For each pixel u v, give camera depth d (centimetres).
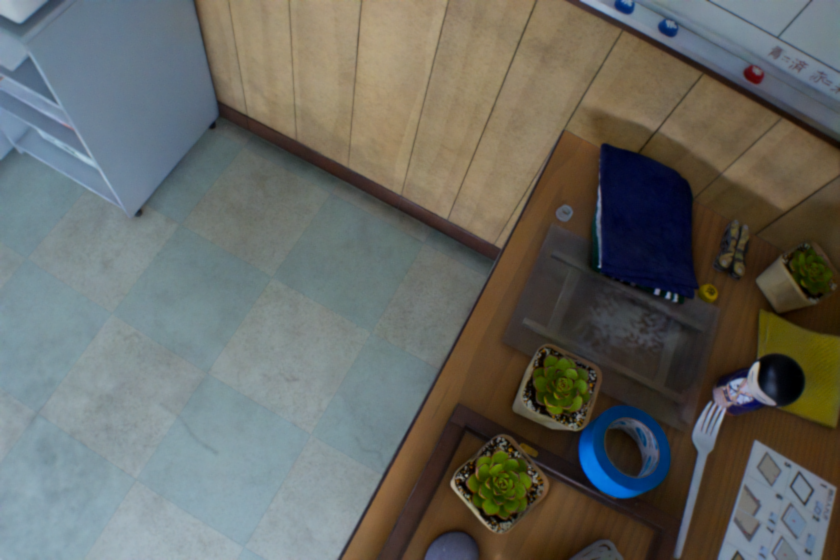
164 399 139.2
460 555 66.7
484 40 102.9
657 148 103.5
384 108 133.6
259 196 164.5
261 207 163.2
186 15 131.5
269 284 154.6
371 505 69.6
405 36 111.4
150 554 125.0
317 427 141.7
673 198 92.1
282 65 138.2
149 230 156.1
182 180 163.4
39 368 137.6
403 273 160.9
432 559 66.4
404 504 70.2
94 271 149.4
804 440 80.1
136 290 149.0
